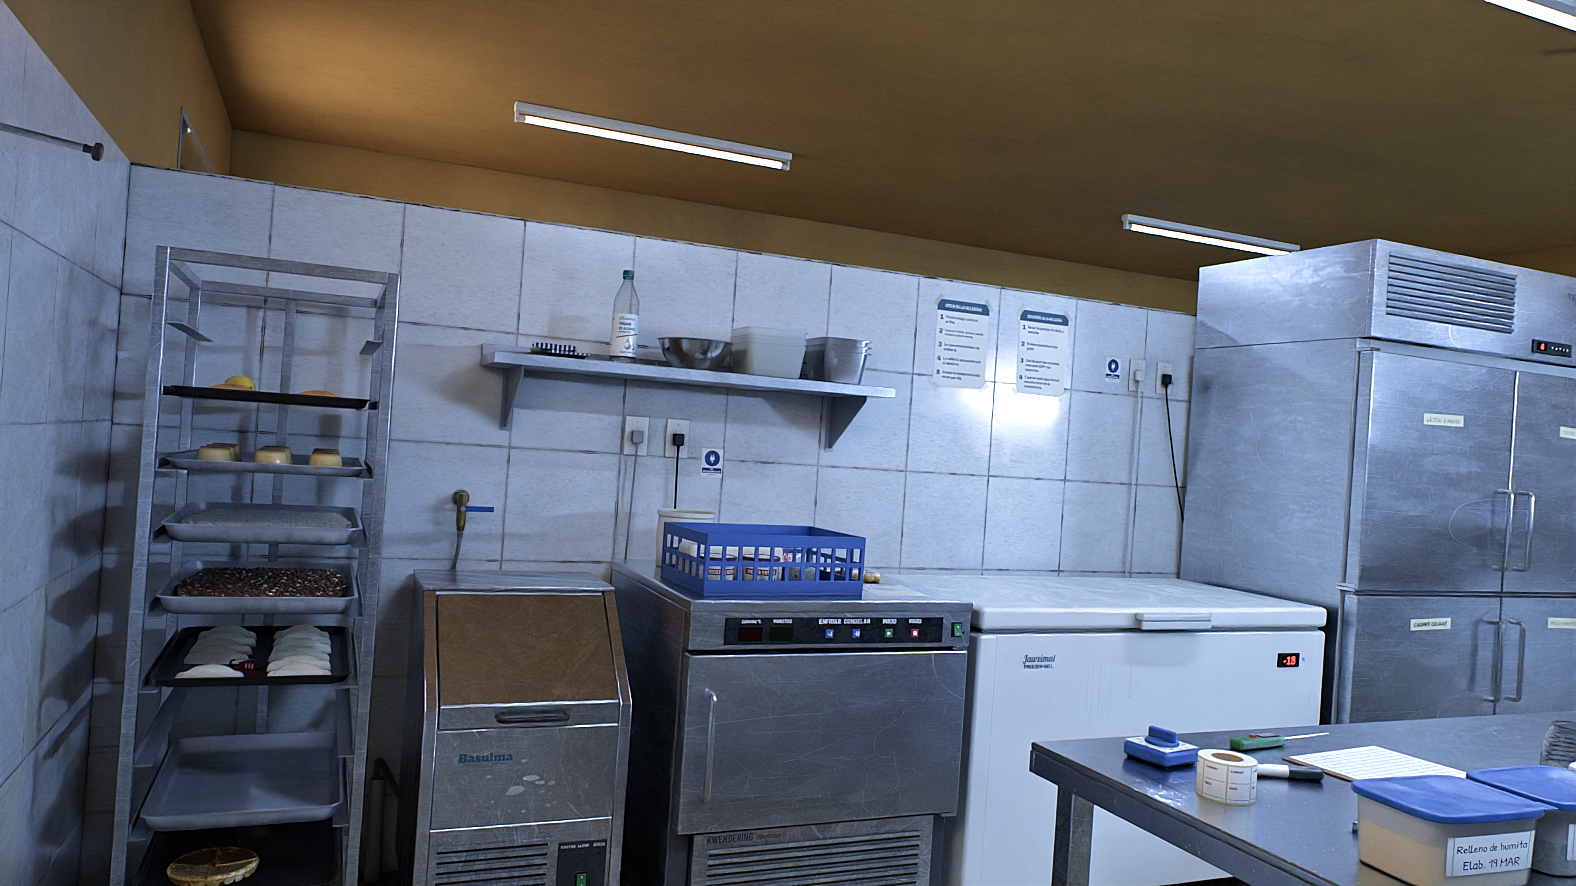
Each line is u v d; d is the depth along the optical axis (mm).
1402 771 1556
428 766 2469
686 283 3315
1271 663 3304
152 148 3057
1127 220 5631
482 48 3798
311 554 2912
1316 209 5267
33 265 1926
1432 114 3812
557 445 3168
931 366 3665
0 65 1667
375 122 4854
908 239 6601
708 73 3899
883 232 6532
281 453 2330
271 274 2859
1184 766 1521
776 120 4412
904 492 3635
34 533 2060
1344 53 3321
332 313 2920
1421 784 1214
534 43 3714
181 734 2799
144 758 2211
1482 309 3586
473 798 2510
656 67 3873
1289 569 3606
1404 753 1679
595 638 2753
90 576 2601
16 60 1745
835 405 3487
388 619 2993
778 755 2595
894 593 2845
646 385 3271
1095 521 3954
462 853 2503
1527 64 3310
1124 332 3988
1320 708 3461
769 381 3128
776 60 3719
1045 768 1564
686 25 3457
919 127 4375
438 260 3026
